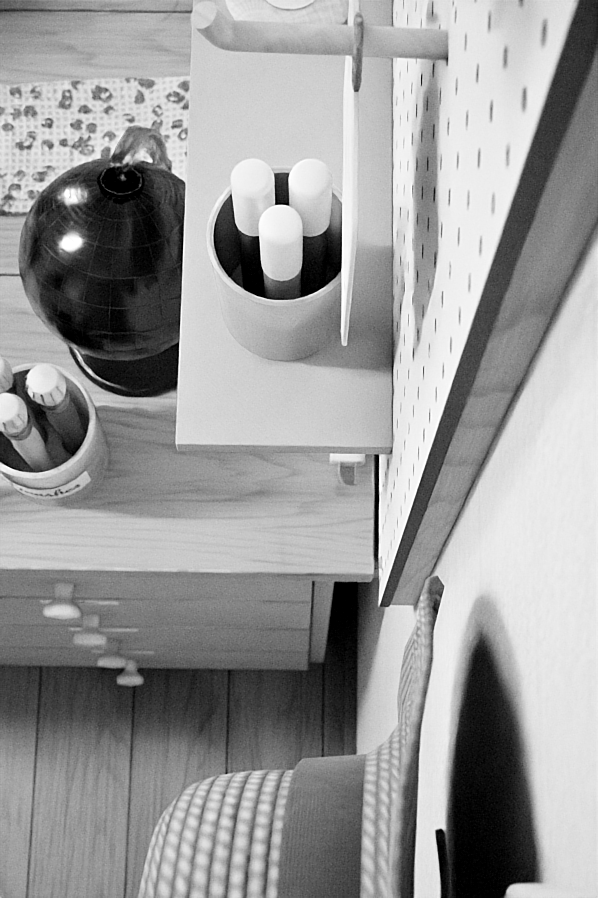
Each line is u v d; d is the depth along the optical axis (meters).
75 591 1.247
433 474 0.555
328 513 1.098
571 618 0.360
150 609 1.334
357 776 0.483
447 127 0.476
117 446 1.113
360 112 0.793
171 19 1.209
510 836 0.459
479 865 0.537
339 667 1.826
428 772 0.756
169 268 0.954
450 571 0.659
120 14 1.210
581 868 0.343
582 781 0.343
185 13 1.211
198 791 0.499
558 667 0.378
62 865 1.766
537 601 0.413
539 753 0.406
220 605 1.305
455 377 0.442
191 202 0.780
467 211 0.412
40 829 1.777
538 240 0.345
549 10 0.275
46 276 0.958
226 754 1.799
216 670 1.826
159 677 1.824
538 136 0.293
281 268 0.658
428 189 0.548
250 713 1.812
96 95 1.184
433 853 0.721
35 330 1.138
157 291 0.955
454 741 0.631
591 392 0.340
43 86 1.187
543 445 0.407
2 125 1.178
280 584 1.197
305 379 0.753
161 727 1.808
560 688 0.374
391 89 0.796
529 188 0.316
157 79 1.186
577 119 0.288
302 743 1.802
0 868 1.765
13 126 1.178
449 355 0.458
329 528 1.095
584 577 0.345
